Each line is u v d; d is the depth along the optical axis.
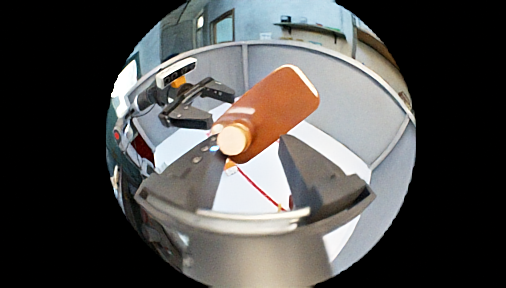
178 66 0.119
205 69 0.640
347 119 0.527
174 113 0.128
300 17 0.492
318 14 0.367
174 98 0.148
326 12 0.271
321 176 0.055
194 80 0.631
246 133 0.089
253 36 1.139
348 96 0.451
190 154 0.070
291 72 0.091
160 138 0.617
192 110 0.138
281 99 0.098
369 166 0.469
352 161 0.540
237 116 0.105
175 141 0.650
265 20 0.813
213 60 0.637
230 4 0.662
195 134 0.697
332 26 0.406
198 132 0.710
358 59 0.486
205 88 0.185
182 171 0.053
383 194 0.196
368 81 0.289
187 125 0.147
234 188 0.466
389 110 0.235
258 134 0.108
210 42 1.810
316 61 0.470
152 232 0.310
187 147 0.618
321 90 0.565
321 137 0.684
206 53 0.553
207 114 0.140
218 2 0.604
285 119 0.103
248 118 0.105
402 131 0.155
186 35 1.943
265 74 0.804
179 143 0.638
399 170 0.129
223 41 2.174
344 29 0.330
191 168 0.056
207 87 0.183
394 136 0.243
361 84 0.339
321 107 0.633
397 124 0.199
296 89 0.095
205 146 0.081
